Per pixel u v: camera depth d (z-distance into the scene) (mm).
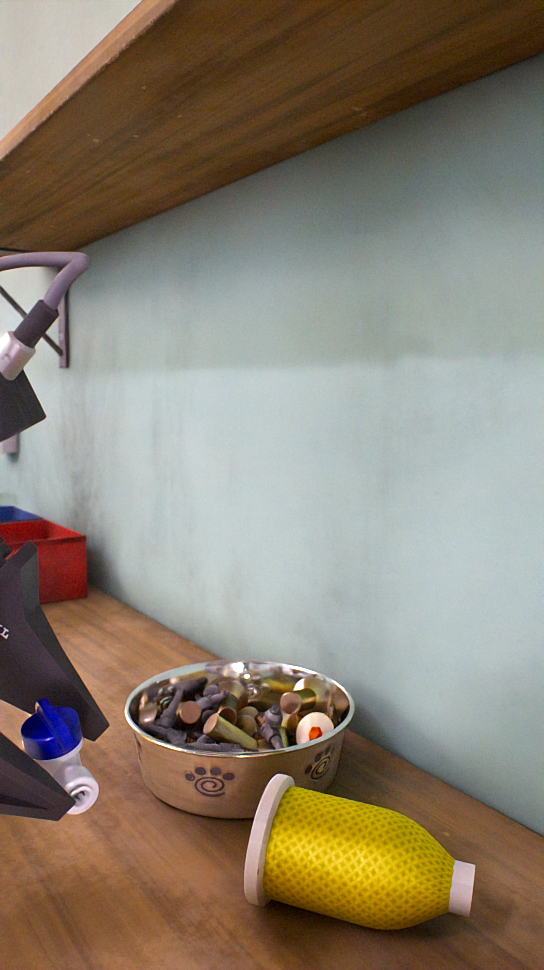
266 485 687
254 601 716
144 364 880
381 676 574
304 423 634
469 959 353
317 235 605
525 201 444
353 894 354
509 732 478
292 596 664
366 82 469
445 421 506
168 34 407
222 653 772
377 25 395
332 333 597
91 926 373
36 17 1115
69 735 260
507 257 457
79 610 926
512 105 447
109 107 512
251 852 366
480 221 472
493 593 482
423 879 354
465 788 511
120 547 971
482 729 496
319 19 389
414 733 549
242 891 402
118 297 929
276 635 689
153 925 375
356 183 563
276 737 504
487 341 473
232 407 727
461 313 489
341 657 613
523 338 451
